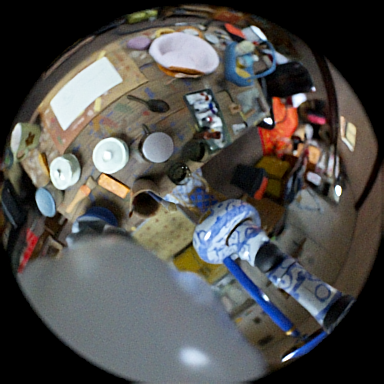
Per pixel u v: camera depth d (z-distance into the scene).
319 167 1.485
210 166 1.383
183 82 0.269
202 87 0.304
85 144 0.230
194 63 0.217
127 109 0.250
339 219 0.756
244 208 0.379
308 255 0.965
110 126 0.251
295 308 0.540
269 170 1.438
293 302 0.641
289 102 1.219
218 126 0.390
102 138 0.255
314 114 1.210
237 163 1.569
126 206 0.398
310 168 1.585
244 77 0.258
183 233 1.698
